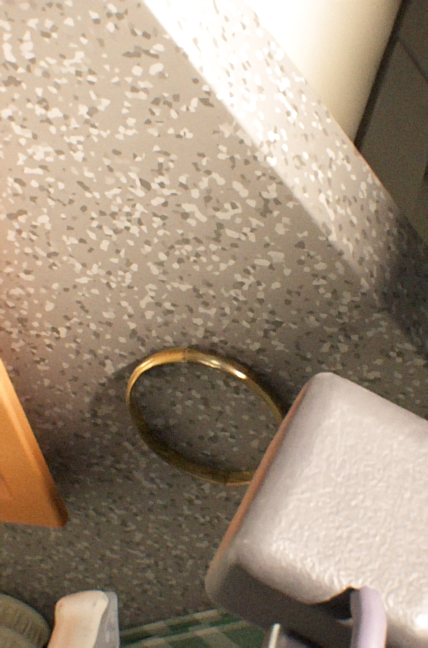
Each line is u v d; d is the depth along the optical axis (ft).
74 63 1.107
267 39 1.173
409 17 1.748
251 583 0.429
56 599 1.780
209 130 1.118
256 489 0.429
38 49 1.108
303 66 1.482
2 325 1.388
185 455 1.461
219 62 1.100
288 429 0.438
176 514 1.550
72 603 0.916
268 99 1.146
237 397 1.362
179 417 1.414
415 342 1.234
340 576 0.416
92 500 1.580
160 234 1.224
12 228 1.276
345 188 1.210
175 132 1.130
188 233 1.212
